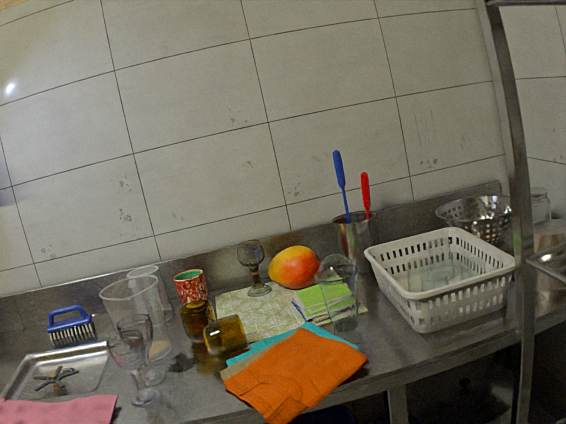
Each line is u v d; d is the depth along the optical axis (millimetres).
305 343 994
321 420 1546
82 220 1464
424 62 1467
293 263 1321
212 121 1446
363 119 1484
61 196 1445
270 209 1509
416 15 1437
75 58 1374
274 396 858
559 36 1076
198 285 1364
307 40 1426
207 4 1381
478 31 1462
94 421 873
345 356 910
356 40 1438
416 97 1485
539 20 1143
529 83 1301
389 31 1440
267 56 1425
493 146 1537
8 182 1421
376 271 1210
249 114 1452
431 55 1464
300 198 1510
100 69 1388
